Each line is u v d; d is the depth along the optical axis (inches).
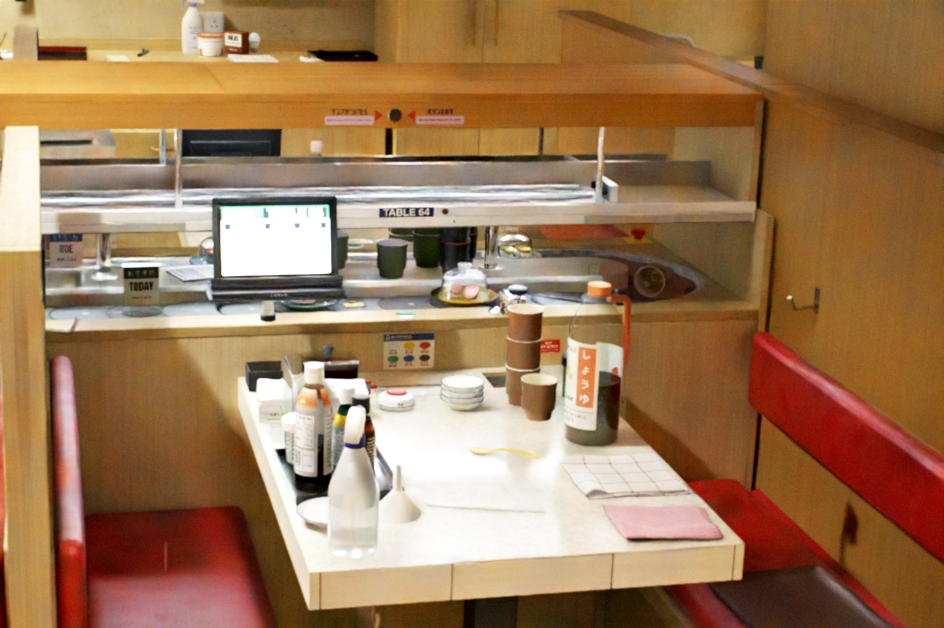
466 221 148.30
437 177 158.77
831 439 138.67
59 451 118.55
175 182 143.74
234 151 170.44
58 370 135.71
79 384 141.71
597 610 157.55
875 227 135.01
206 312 149.08
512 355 138.98
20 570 102.38
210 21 291.97
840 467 137.24
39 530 101.99
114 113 140.73
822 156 143.81
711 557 114.18
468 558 110.51
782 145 151.52
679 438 156.18
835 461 138.08
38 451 100.68
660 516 117.88
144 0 289.85
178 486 146.12
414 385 144.28
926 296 127.51
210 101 142.31
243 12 294.26
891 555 134.07
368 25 299.93
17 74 148.41
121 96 140.50
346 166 156.46
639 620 148.20
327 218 139.70
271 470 124.72
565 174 161.63
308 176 155.88
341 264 160.02
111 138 261.22
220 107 142.64
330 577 108.05
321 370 120.11
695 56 173.29
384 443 130.56
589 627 159.28
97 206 146.50
